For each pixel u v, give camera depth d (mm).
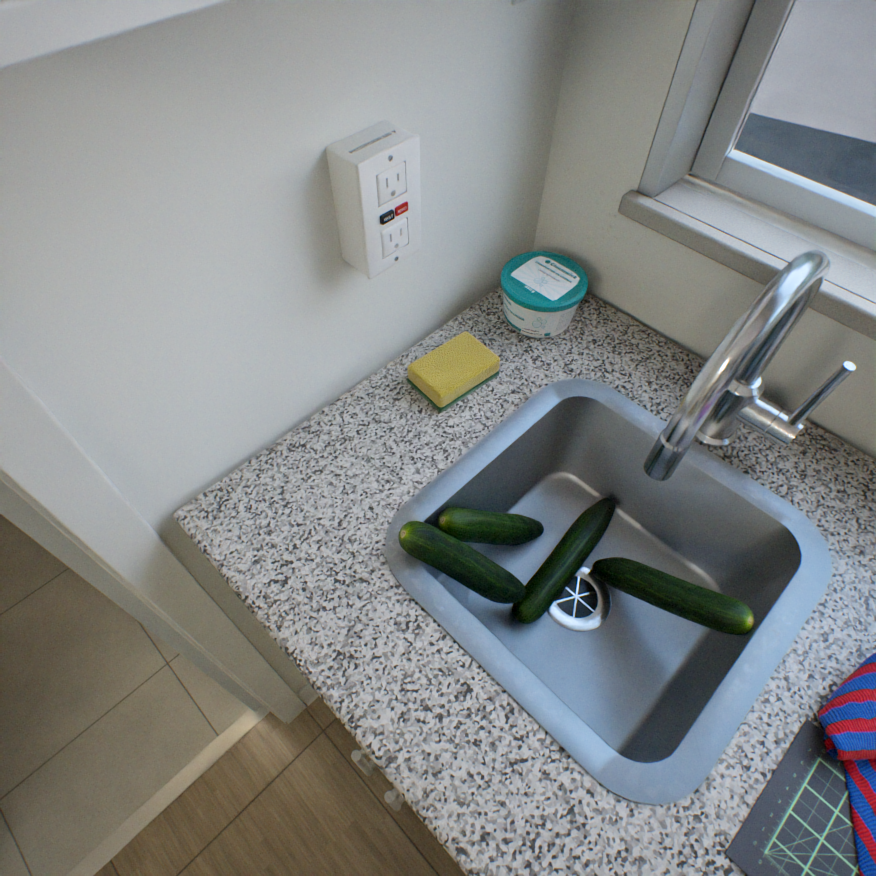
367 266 540
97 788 1218
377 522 584
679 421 438
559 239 791
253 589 542
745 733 474
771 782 451
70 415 456
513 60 578
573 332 745
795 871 419
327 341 628
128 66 346
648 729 575
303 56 420
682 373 705
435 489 605
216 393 555
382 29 453
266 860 1149
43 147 339
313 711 1308
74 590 1470
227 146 419
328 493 603
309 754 1258
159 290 448
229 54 383
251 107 415
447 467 623
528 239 810
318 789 1220
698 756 462
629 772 455
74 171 358
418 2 462
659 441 468
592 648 654
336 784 1226
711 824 437
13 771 1235
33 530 574
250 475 616
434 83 523
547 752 465
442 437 646
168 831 1175
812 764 459
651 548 726
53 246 375
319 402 683
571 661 645
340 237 547
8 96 314
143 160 383
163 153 390
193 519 585
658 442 470
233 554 563
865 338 580
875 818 435
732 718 478
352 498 600
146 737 1275
